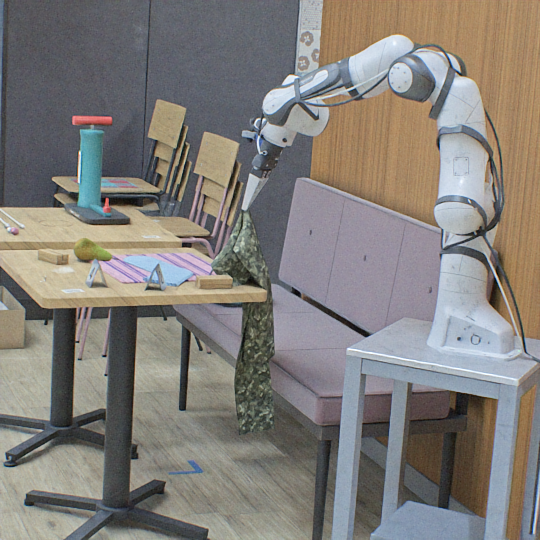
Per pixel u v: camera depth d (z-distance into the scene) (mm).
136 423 4655
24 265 3594
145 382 5150
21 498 3910
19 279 3468
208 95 6066
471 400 3829
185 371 4799
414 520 3278
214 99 6080
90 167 4433
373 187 4414
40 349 5517
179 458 4334
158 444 4455
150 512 3734
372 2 4401
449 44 3920
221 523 3823
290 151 6270
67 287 3366
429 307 3848
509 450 2924
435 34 3999
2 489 3970
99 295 3301
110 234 4129
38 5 5706
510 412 2909
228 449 4451
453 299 3072
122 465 3699
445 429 3719
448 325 3072
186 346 4778
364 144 4474
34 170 5854
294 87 3252
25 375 5138
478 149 3013
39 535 3656
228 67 6071
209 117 6090
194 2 5949
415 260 3954
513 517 3625
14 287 5935
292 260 4798
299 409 3675
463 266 3050
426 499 4087
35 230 4114
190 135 6076
